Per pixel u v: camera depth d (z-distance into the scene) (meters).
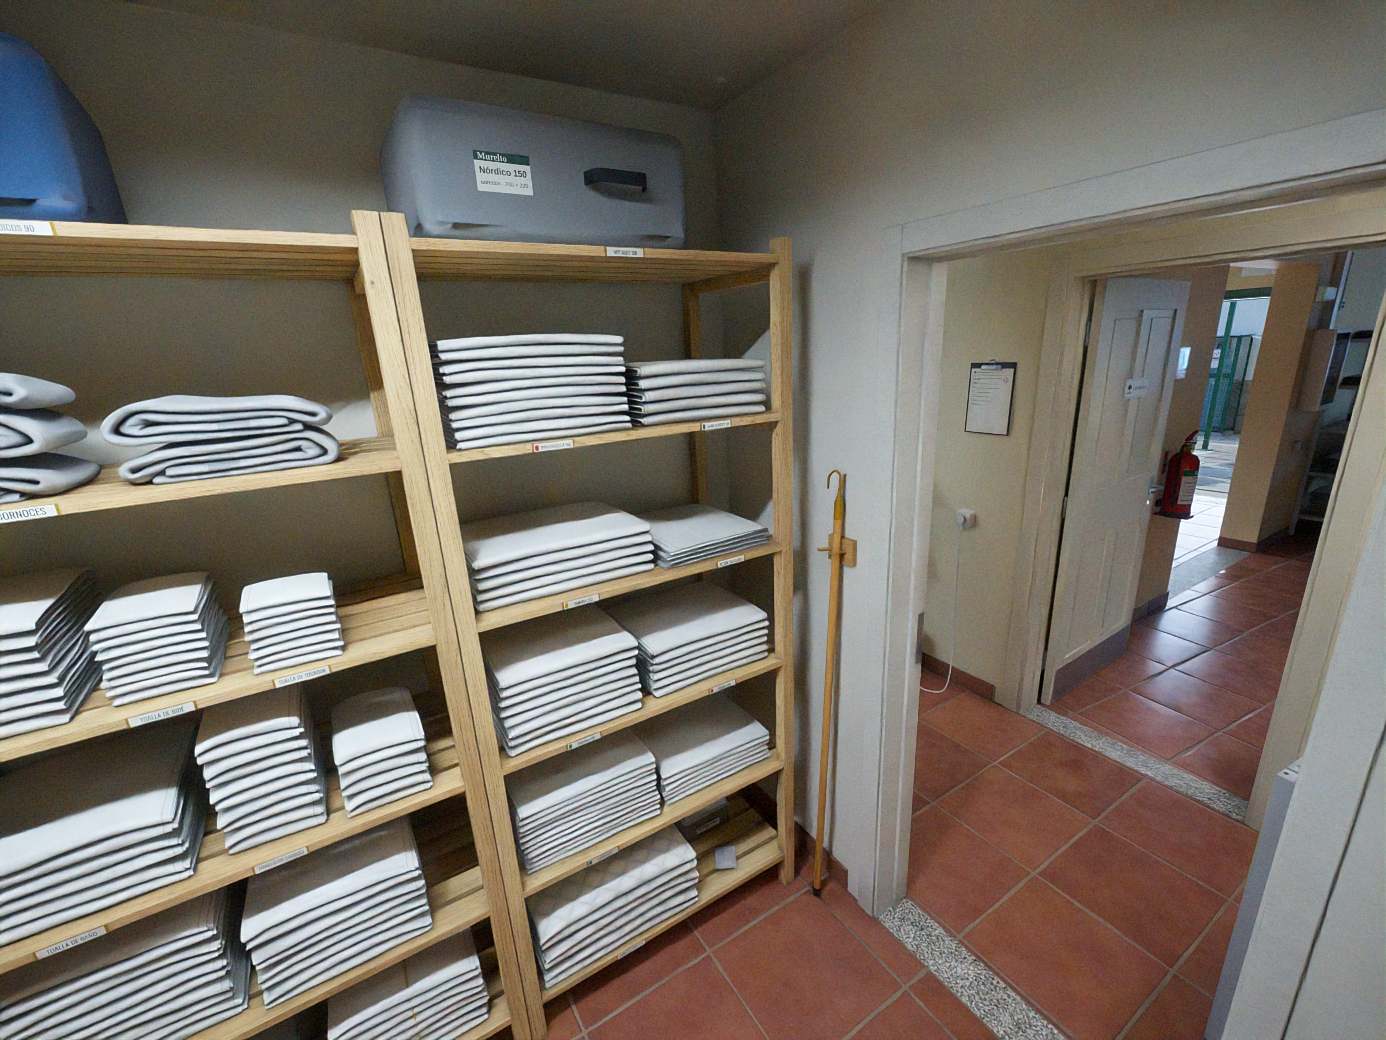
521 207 1.222
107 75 1.195
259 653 1.138
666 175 1.378
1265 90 0.857
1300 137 0.829
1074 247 2.403
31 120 0.862
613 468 1.972
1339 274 4.454
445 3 1.244
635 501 2.043
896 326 1.453
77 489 1.028
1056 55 1.068
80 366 1.265
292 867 1.380
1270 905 1.035
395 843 1.445
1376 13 0.761
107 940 1.165
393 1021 1.465
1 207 0.866
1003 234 1.200
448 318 1.615
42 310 1.219
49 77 0.880
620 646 1.560
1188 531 5.541
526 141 1.200
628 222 1.352
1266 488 4.801
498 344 1.241
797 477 1.893
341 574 1.615
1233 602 4.104
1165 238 2.150
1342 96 0.798
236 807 1.203
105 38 1.183
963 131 1.235
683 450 2.099
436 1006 1.522
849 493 1.714
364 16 1.275
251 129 1.325
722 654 1.775
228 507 1.452
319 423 1.142
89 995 1.134
